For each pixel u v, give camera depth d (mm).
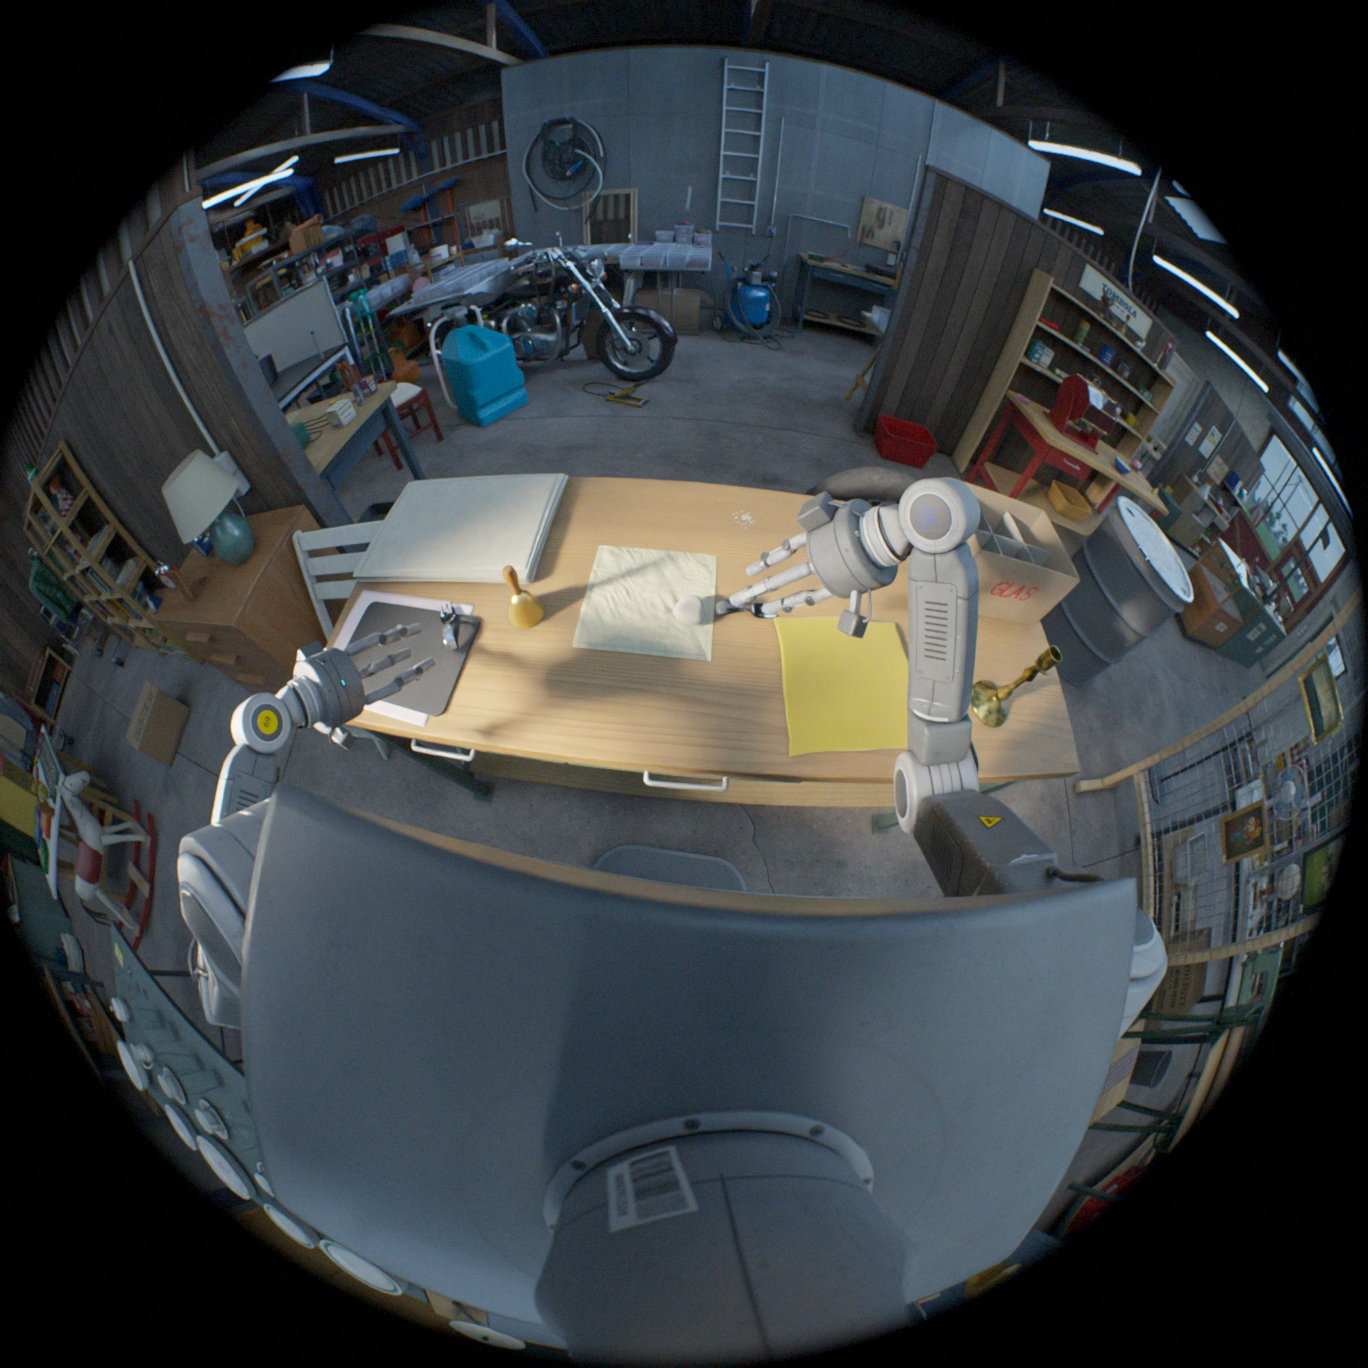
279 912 71
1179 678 1662
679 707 642
